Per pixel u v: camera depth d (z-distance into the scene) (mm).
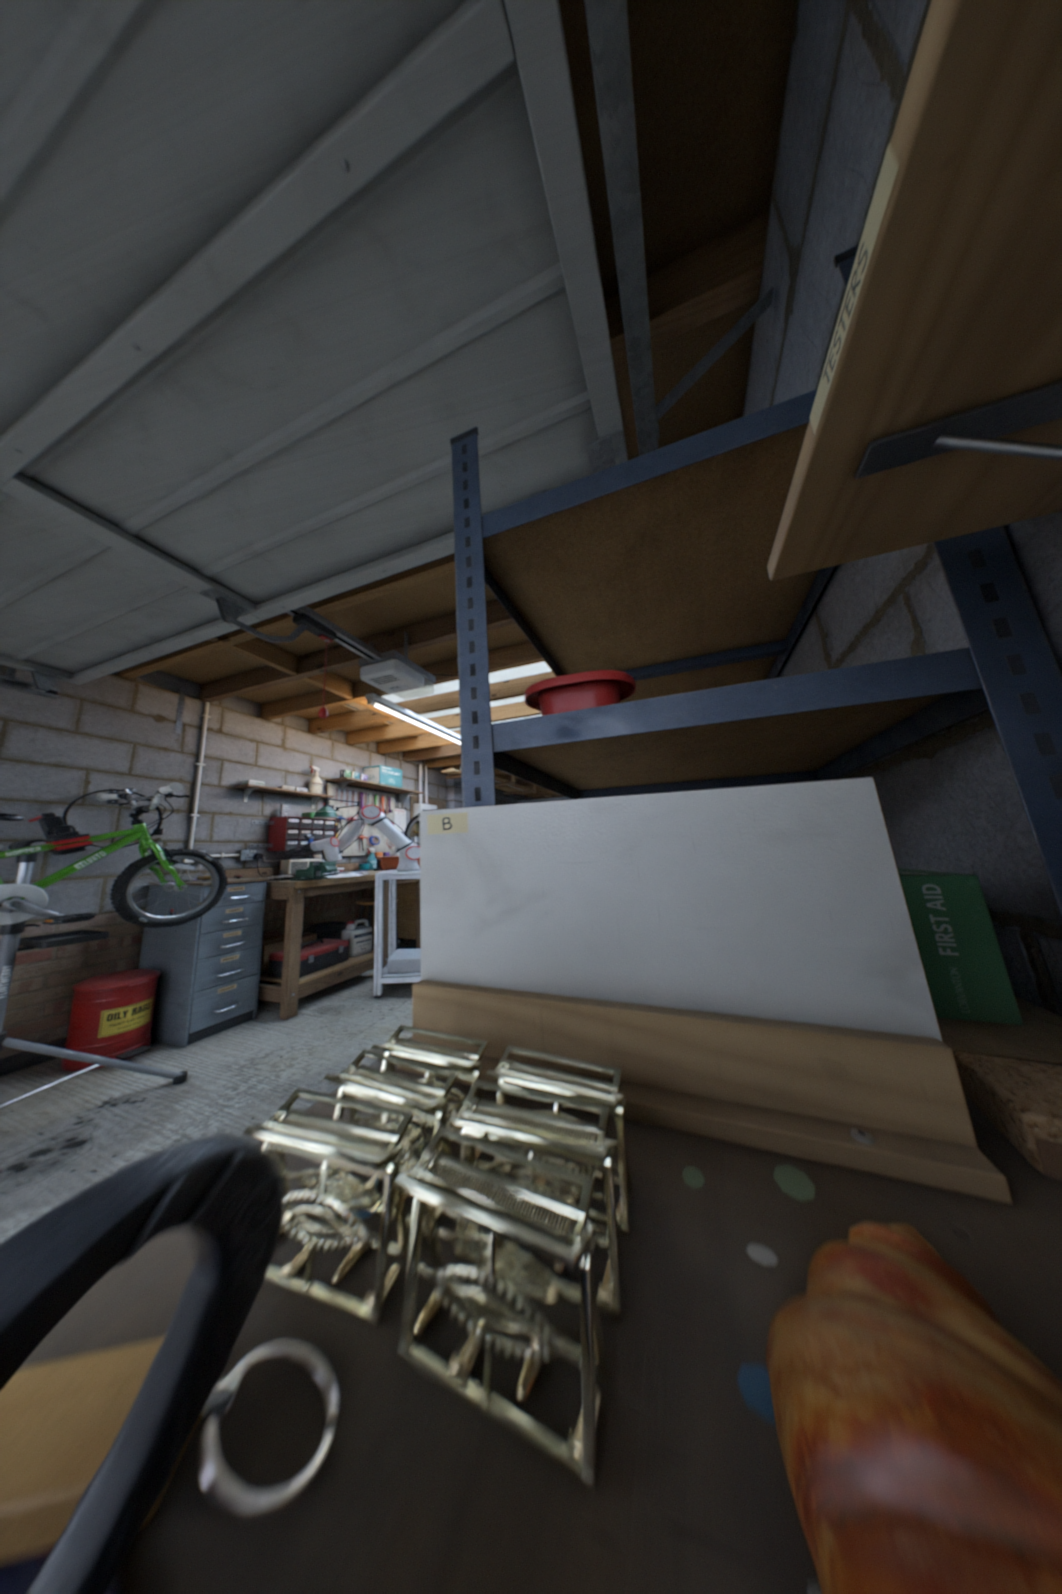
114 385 665
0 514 939
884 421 198
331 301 594
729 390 977
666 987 235
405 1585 77
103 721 2050
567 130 441
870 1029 198
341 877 2498
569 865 271
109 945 1952
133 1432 72
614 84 375
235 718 2679
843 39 402
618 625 756
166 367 667
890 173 128
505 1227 103
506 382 703
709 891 236
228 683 2423
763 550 573
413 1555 80
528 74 408
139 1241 69
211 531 1005
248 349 647
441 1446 95
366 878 2685
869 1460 73
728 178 666
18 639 1463
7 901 1166
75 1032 1659
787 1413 82
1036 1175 165
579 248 528
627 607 700
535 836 284
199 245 536
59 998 1778
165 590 1210
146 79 421
